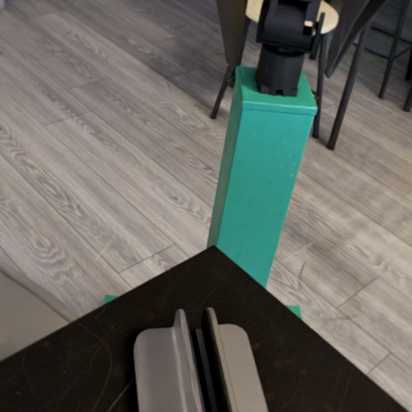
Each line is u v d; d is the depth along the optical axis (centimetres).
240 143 83.3
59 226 162.9
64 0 282.7
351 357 141.7
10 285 81.1
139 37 262.3
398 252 173.6
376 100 246.2
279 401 44.4
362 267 166.6
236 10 42.6
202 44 265.5
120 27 267.7
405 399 134.6
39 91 215.9
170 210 174.4
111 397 42.8
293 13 72.4
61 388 42.8
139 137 201.7
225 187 89.9
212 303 50.9
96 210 170.0
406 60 282.2
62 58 237.7
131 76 233.9
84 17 270.8
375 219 184.2
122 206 172.9
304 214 181.4
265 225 93.2
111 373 44.3
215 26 282.9
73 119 204.8
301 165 201.8
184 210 175.3
